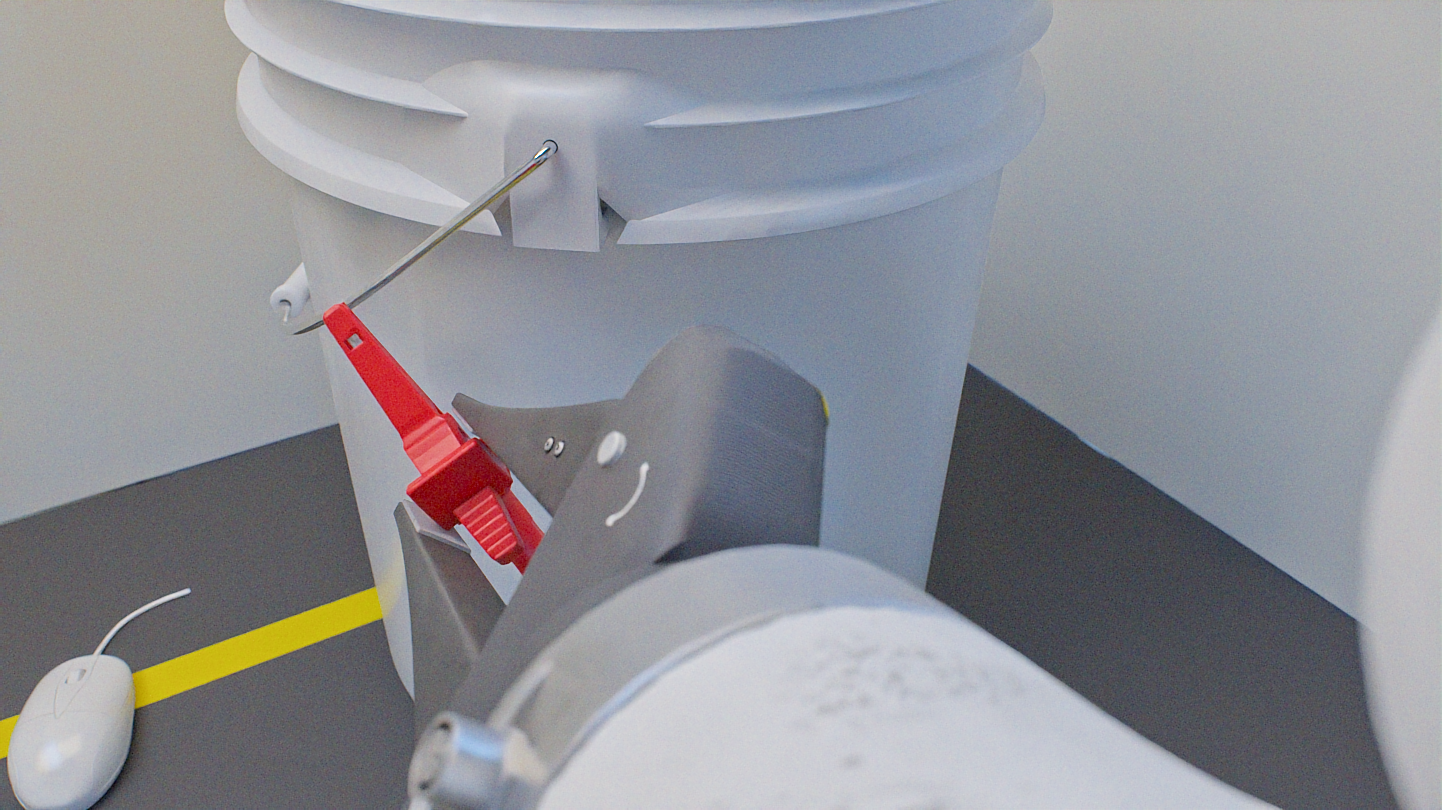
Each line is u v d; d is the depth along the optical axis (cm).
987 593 67.1
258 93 46.1
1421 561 6.3
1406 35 55.2
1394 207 57.8
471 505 31.6
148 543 69.4
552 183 37.7
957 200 45.1
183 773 56.6
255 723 59.0
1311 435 64.9
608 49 36.7
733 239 39.2
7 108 61.4
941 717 11.5
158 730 58.6
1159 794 10.7
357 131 41.0
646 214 38.7
